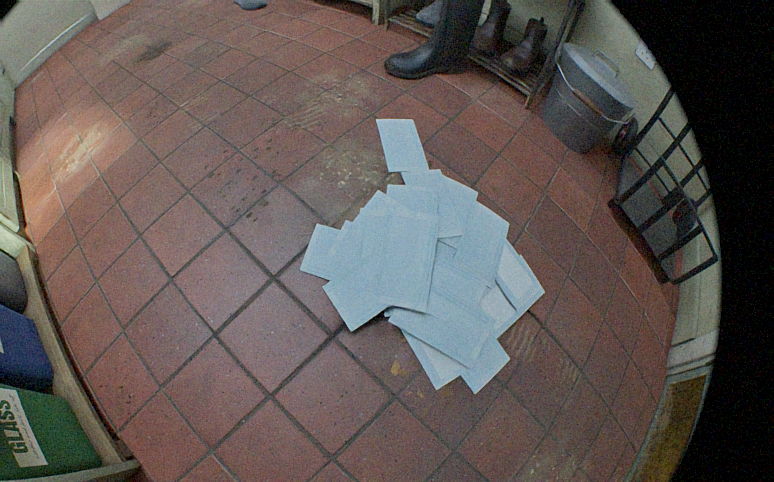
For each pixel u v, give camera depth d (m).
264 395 0.547
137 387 0.562
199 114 0.795
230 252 0.643
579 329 0.534
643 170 0.666
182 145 0.757
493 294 0.562
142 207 0.700
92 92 0.950
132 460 0.493
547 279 0.576
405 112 0.745
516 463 0.463
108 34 1.221
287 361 0.565
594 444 0.442
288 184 0.686
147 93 0.872
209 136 0.758
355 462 0.499
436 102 0.756
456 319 0.521
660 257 0.490
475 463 0.476
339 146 0.713
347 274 0.574
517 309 0.552
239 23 0.999
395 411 0.524
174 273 0.635
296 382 0.552
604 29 0.417
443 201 0.618
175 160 0.740
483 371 0.522
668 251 0.450
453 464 0.481
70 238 0.697
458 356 0.516
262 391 0.551
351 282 0.568
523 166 0.674
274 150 0.722
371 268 0.562
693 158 0.368
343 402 0.535
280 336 0.580
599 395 0.479
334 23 0.942
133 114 0.840
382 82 0.792
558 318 0.548
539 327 0.547
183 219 0.678
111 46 1.120
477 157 0.687
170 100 0.839
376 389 0.539
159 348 0.586
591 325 0.532
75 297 0.637
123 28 1.207
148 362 0.577
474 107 0.749
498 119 0.732
